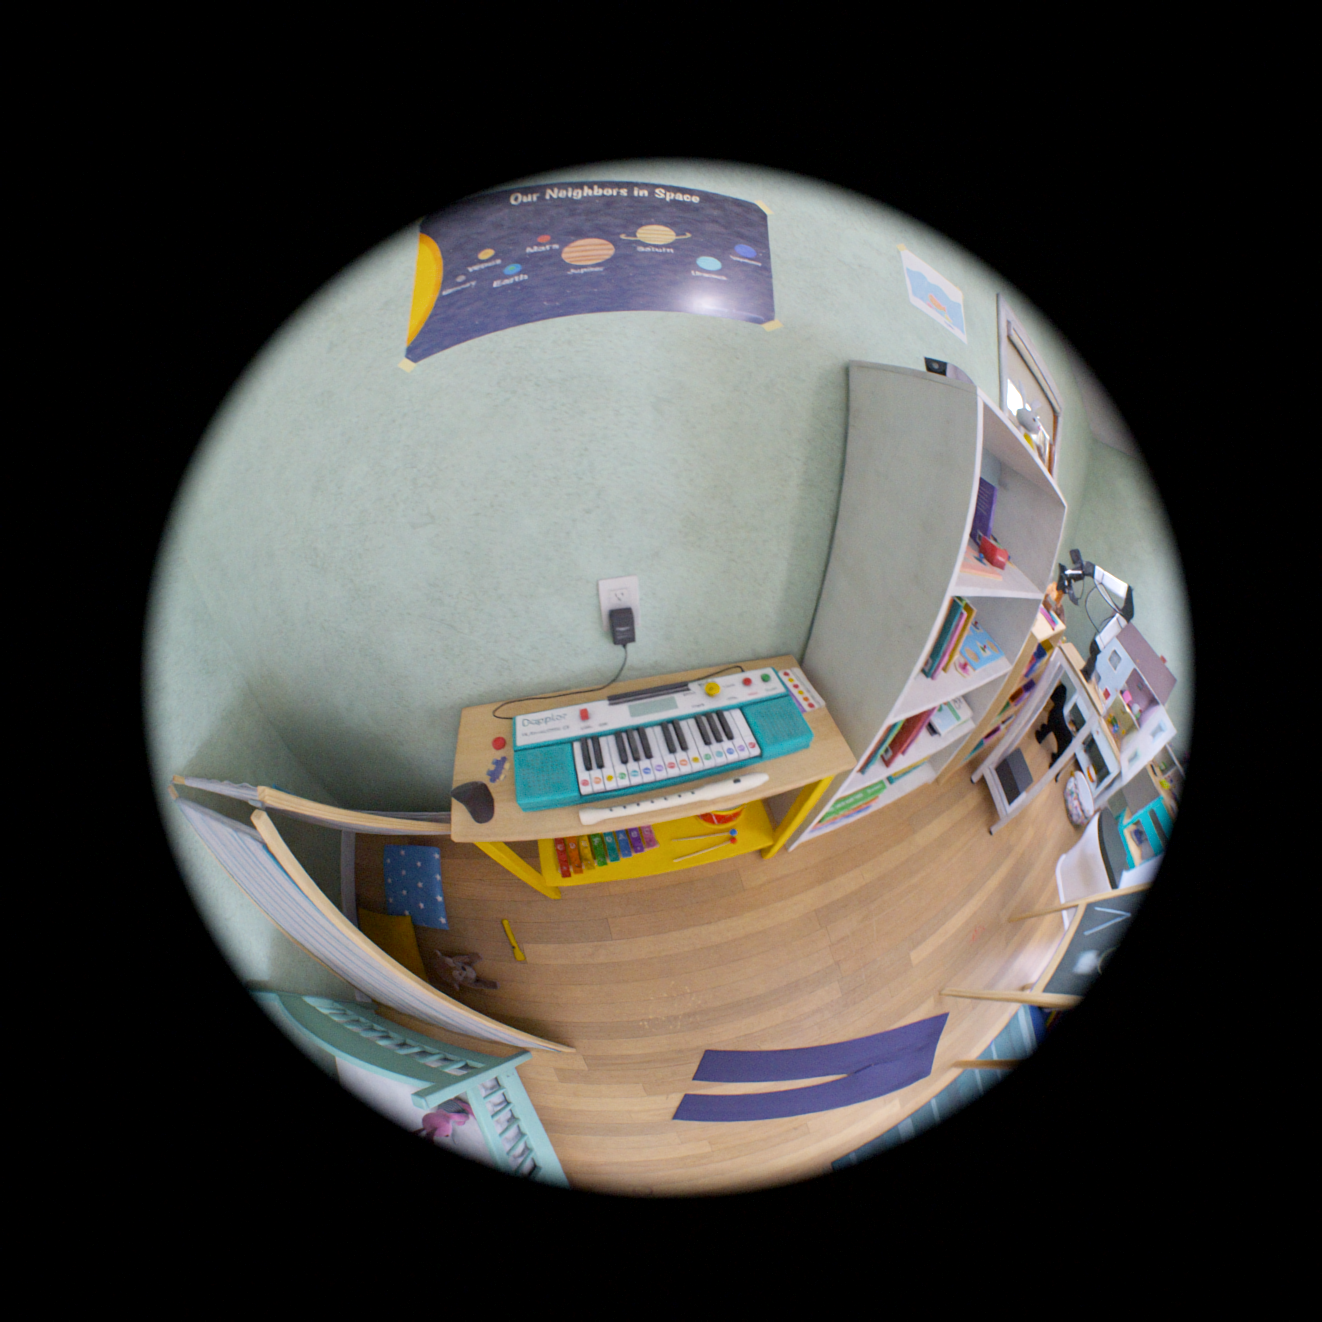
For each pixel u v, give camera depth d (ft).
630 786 1.927
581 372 1.152
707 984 2.436
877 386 1.064
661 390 1.322
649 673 2.660
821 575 2.371
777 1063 1.402
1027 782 2.697
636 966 2.611
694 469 1.695
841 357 1.144
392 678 2.077
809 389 1.360
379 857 3.001
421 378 0.805
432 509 1.435
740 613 2.463
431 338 0.608
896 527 1.487
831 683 2.492
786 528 2.058
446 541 1.600
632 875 2.951
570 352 1.039
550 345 0.969
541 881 2.705
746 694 2.256
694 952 2.740
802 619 2.628
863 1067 0.936
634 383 1.266
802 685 2.514
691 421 1.484
